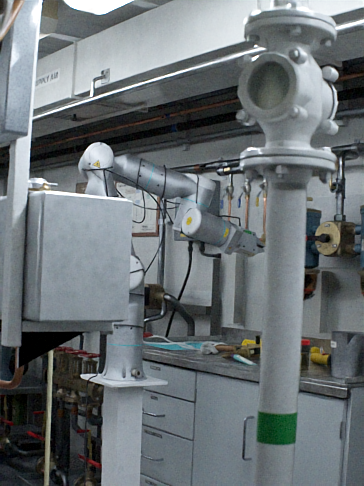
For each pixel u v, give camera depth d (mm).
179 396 2696
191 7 2233
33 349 1409
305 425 2198
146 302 3373
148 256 3894
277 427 1090
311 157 1072
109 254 1432
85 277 1399
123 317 1449
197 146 3620
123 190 4091
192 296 3581
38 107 3031
